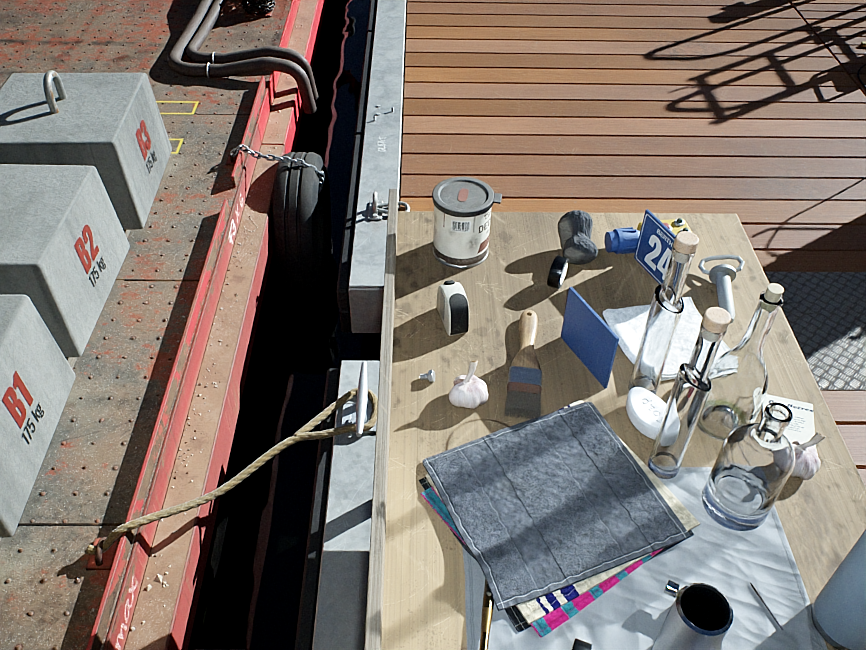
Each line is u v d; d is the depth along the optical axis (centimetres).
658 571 97.9
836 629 89.0
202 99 340.8
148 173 269.9
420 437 112.2
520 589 94.3
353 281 255.8
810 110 342.9
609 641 91.5
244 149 307.9
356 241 272.5
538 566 96.7
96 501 197.0
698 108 342.5
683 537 99.9
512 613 93.4
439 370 121.5
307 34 410.8
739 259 136.2
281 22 397.5
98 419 215.4
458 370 121.6
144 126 268.3
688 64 372.0
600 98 347.5
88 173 229.8
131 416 216.3
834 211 289.9
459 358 123.4
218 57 358.9
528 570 96.2
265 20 398.9
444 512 103.0
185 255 265.7
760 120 336.0
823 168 310.4
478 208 130.9
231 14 403.2
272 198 303.9
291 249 302.5
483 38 388.4
